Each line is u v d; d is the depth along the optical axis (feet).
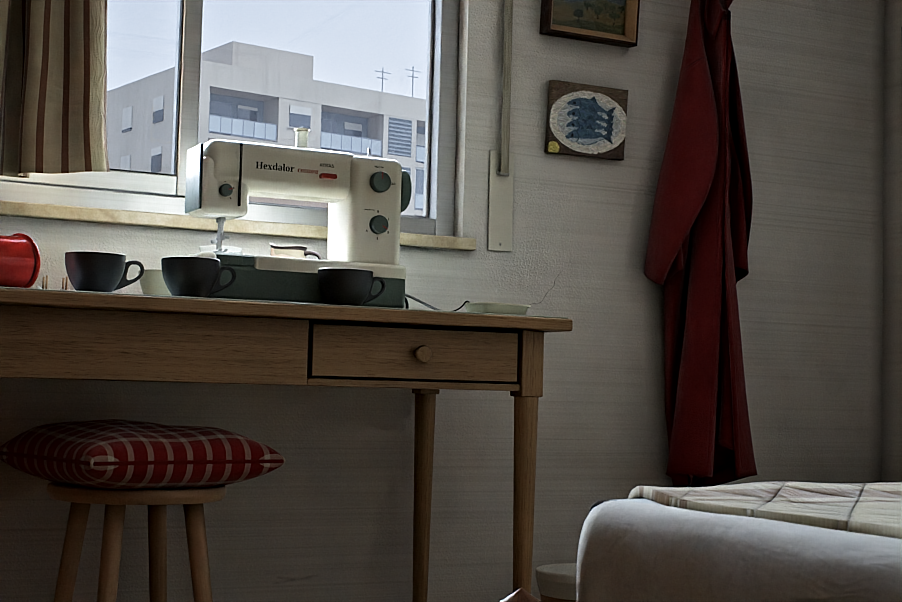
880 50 12.112
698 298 10.604
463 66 10.359
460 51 10.414
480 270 10.284
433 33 10.491
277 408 9.544
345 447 9.751
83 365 7.354
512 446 10.336
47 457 7.676
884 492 4.136
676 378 10.885
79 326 7.354
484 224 10.316
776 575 3.076
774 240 11.505
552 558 10.444
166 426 8.004
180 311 7.454
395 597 9.867
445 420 10.103
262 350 7.793
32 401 8.829
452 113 10.388
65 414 8.915
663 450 10.927
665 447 10.937
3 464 8.734
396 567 9.881
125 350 7.455
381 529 9.843
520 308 8.593
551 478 10.471
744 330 11.328
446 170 10.345
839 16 11.923
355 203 8.565
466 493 10.151
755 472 10.589
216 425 9.350
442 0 10.397
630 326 10.843
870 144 12.013
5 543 8.718
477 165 10.312
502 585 10.248
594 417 10.662
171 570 9.172
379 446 9.865
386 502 9.870
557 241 10.586
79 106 8.510
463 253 10.228
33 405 8.830
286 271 8.261
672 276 10.777
